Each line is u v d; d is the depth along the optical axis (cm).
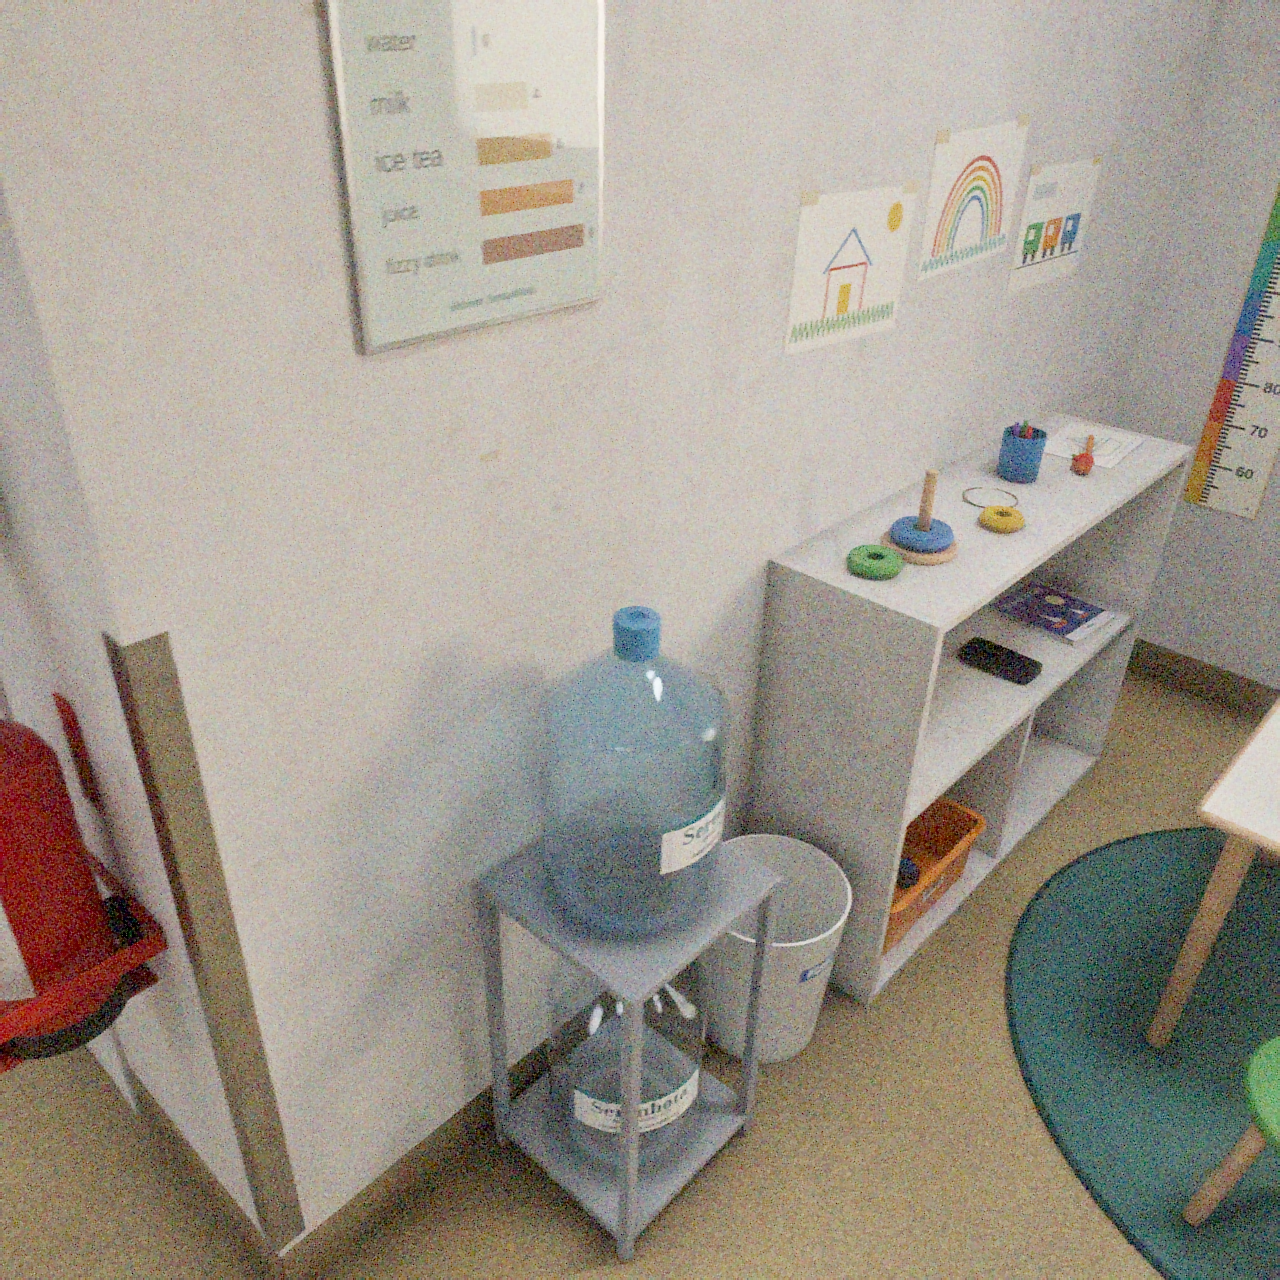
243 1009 121.6
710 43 120.5
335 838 122.7
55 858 112.6
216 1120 139.5
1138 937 208.2
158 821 106.9
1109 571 236.2
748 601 170.4
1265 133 227.6
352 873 126.8
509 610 130.2
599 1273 152.4
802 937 191.5
